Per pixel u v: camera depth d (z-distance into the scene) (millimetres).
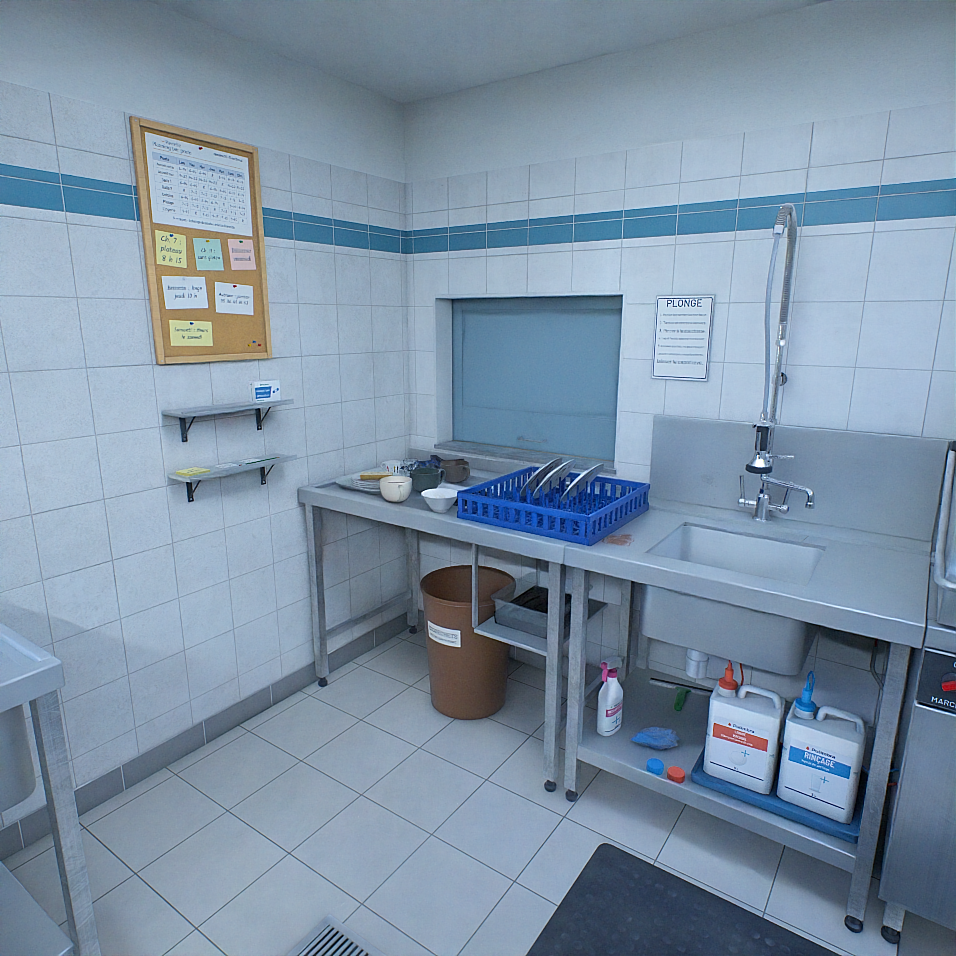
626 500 2178
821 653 2263
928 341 1924
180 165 2053
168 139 2012
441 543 3178
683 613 1893
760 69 2037
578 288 2521
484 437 3073
